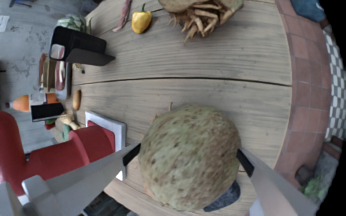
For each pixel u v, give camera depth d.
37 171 0.120
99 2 1.450
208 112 0.091
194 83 0.167
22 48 0.814
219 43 0.137
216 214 0.149
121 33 0.238
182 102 0.181
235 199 0.109
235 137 0.076
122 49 0.240
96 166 0.060
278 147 0.093
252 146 0.121
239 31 0.114
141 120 0.230
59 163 0.163
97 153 0.222
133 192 0.276
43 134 1.245
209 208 0.131
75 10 1.349
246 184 0.122
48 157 0.152
